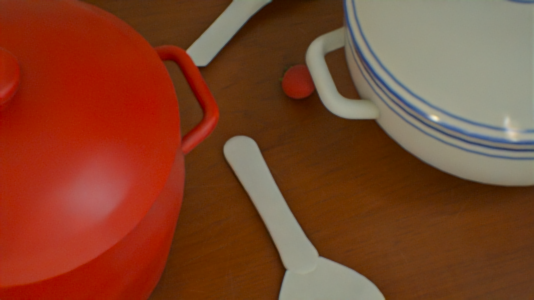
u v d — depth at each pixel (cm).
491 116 81.1
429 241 90.8
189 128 95.9
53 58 79.1
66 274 75.6
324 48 88.8
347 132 95.4
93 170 76.1
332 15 100.6
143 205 77.1
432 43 82.3
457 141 83.0
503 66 81.0
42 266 75.1
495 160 83.4
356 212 92.1
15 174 75.3
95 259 76.0
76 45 79.9
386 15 84.2
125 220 76.5
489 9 82.2
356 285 88.9
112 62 79.8
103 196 76.0
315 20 100.4
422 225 91.4
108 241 76.1
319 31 99.9
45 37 80.1
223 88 97.6
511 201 92.2
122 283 80.4
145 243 79.6
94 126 77.0
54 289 76.7
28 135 76.2
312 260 89.6
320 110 96.4
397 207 92.2
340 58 98.6
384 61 83.6
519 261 89.8
